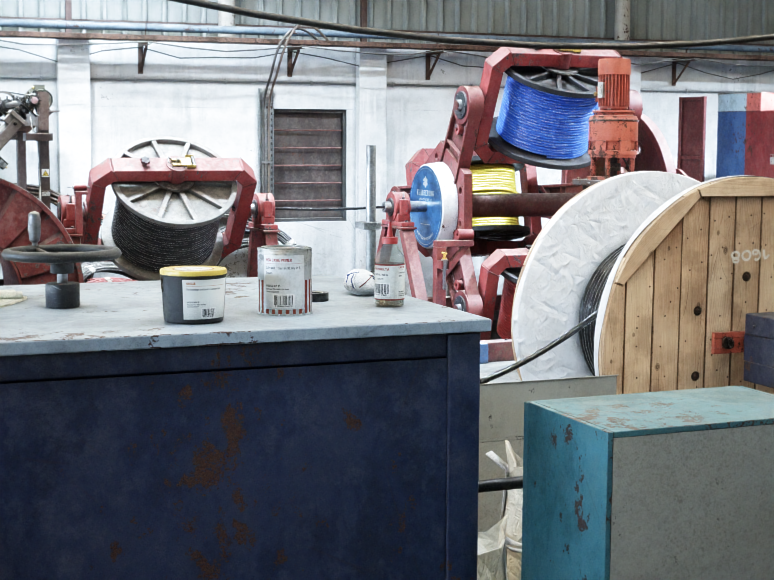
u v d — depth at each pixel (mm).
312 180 14287
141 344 2429
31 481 2401
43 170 10992
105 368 2435
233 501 2543
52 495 2417
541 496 2644
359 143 14214
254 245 12260
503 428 4778
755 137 14075
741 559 2541
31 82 13055
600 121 8063
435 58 14556
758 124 14021
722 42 5081
